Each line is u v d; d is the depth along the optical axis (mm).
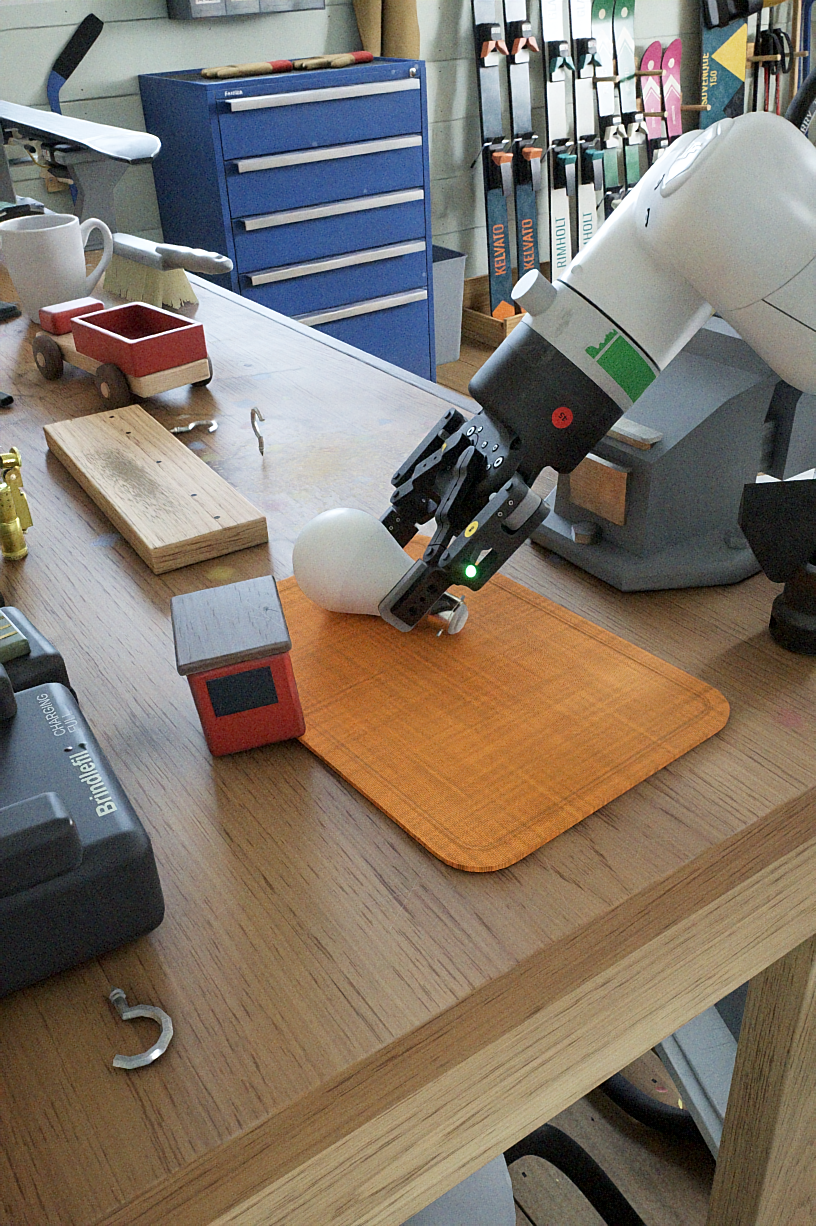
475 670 568
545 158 3953
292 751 522
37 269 1128
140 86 3049
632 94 3965
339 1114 382
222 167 2824
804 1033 622
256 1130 358
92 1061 379
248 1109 360
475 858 450
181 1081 371
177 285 1194
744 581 640
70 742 446
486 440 588
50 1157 349
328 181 3008
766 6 4036
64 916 392
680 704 534
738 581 640
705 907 484
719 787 486
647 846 457
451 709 539
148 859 403
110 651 606
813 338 485
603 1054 488
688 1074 1137
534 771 496
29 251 1117
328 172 2997
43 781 426
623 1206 1103
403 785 492
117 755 526
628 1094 1305
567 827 466
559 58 3628
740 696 544
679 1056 1156
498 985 405
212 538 688
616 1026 484
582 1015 461
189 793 499
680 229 465
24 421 924
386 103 3009
